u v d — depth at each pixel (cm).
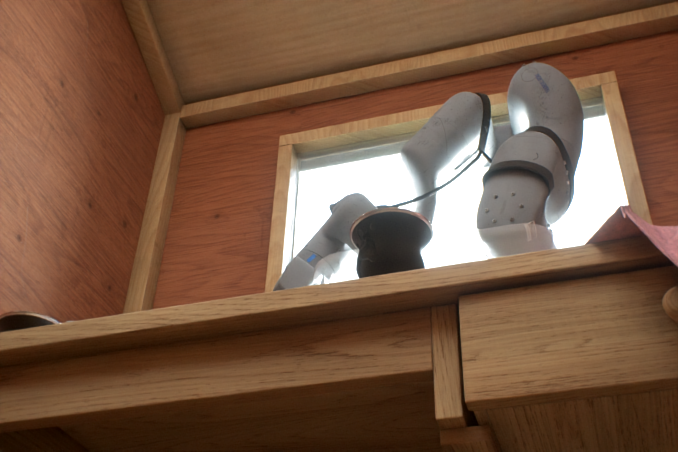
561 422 78.0
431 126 140.2
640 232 79.3
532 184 119.2
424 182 138.2
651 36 168.9
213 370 87.3
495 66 176.3
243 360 87.0
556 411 76.3
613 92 157.9
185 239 171.7
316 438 108.8
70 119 152.8
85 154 155.9
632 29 168.1
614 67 166.8
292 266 128.2
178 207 177.8
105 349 92.4
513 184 119.9
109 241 159.2
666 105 157.5
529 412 76.5
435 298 83.5
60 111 150.1
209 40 185.4
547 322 77.8
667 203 144.8
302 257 137.0
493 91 172.2
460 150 140.2
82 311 146.7
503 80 173.2
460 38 178.3
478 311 80.5
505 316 79.4
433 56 177.7
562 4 172.3
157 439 110.0
